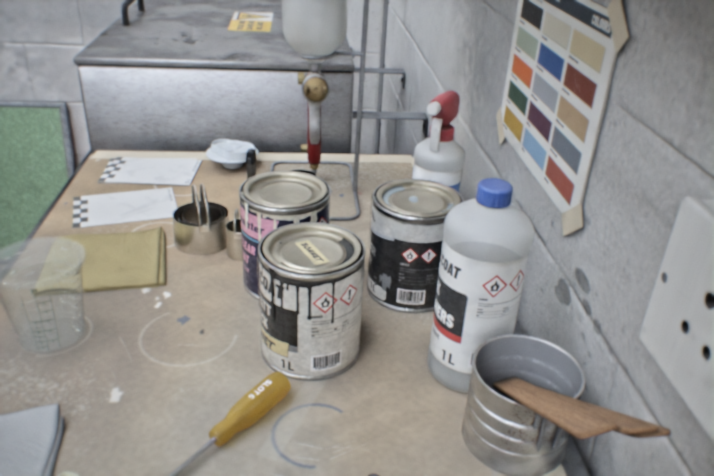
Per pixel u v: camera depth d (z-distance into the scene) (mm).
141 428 637
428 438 644
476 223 618
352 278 667
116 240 932
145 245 923
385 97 2181
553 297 751
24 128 2339
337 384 704
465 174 1140
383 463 614
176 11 1570
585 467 622
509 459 601
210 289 846
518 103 854
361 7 2263
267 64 1219
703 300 401
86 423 639
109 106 1233
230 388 691
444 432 651
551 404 497
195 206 946
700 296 404
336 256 688
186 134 1272
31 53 2249
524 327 847
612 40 599
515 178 883
